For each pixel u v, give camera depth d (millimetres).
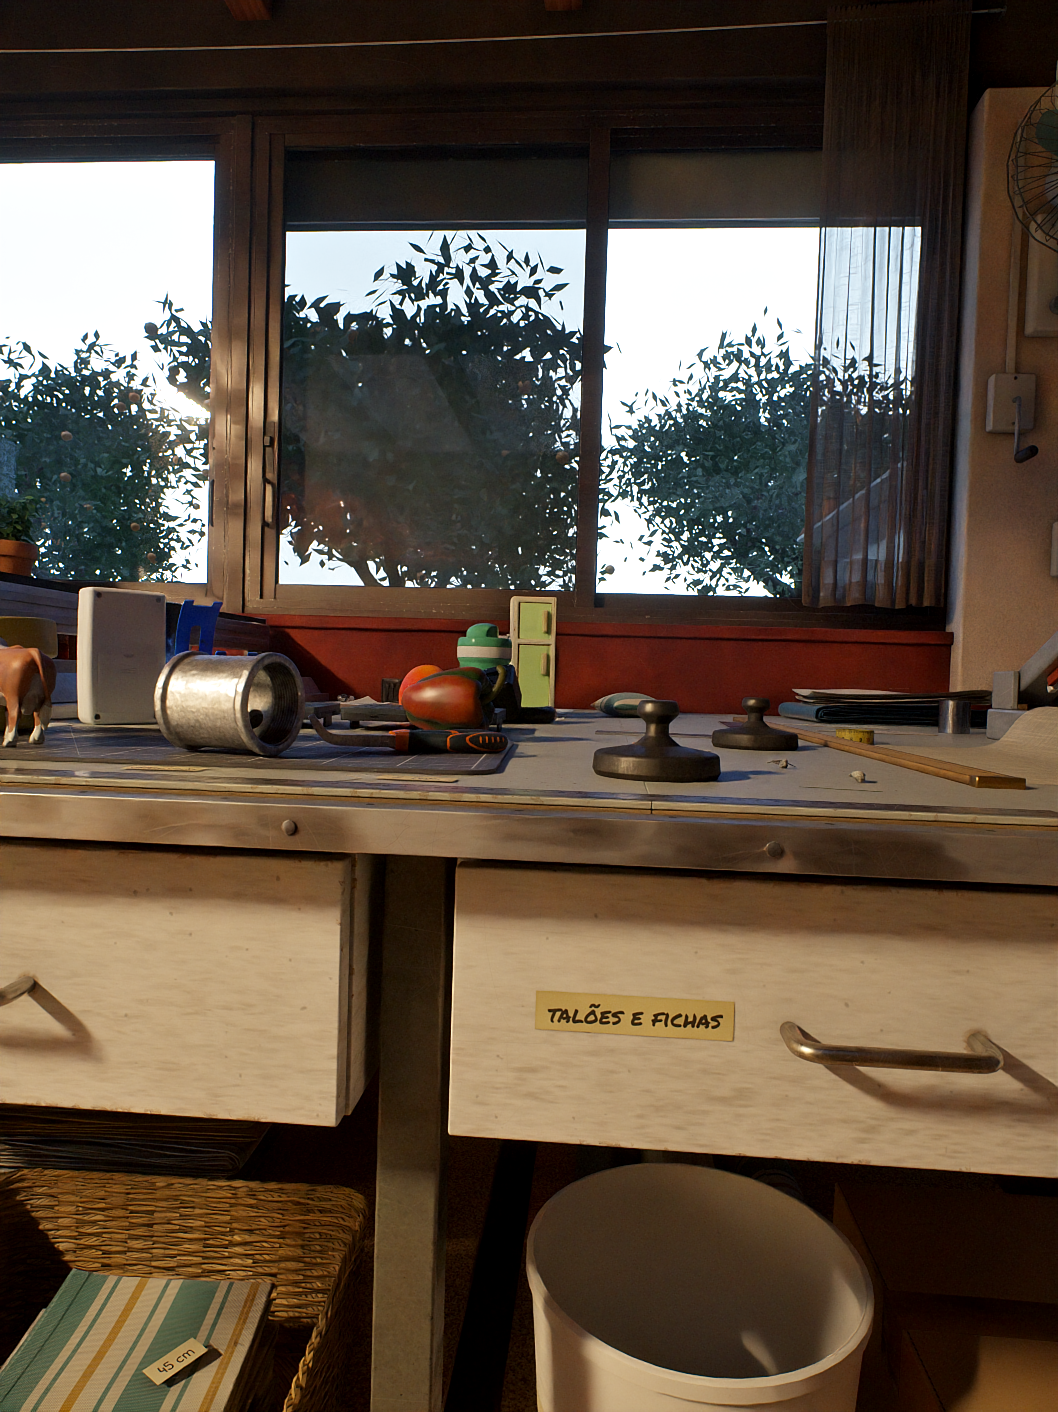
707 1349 829
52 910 522
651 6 1996
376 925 579
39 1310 986
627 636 2063
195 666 626
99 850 519
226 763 580
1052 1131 481
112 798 475
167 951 517
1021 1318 765
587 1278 811
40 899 522
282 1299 979
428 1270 556
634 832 454
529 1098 503
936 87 1937
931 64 1923
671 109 2056
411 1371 559
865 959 486
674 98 2032
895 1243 864
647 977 496
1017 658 1949
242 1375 814
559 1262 783
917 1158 487
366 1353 991
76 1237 989
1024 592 1943
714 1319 829
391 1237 557
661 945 494
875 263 1927
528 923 500
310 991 511
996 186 1922
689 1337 834
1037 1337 743
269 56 2066
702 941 493
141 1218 990
